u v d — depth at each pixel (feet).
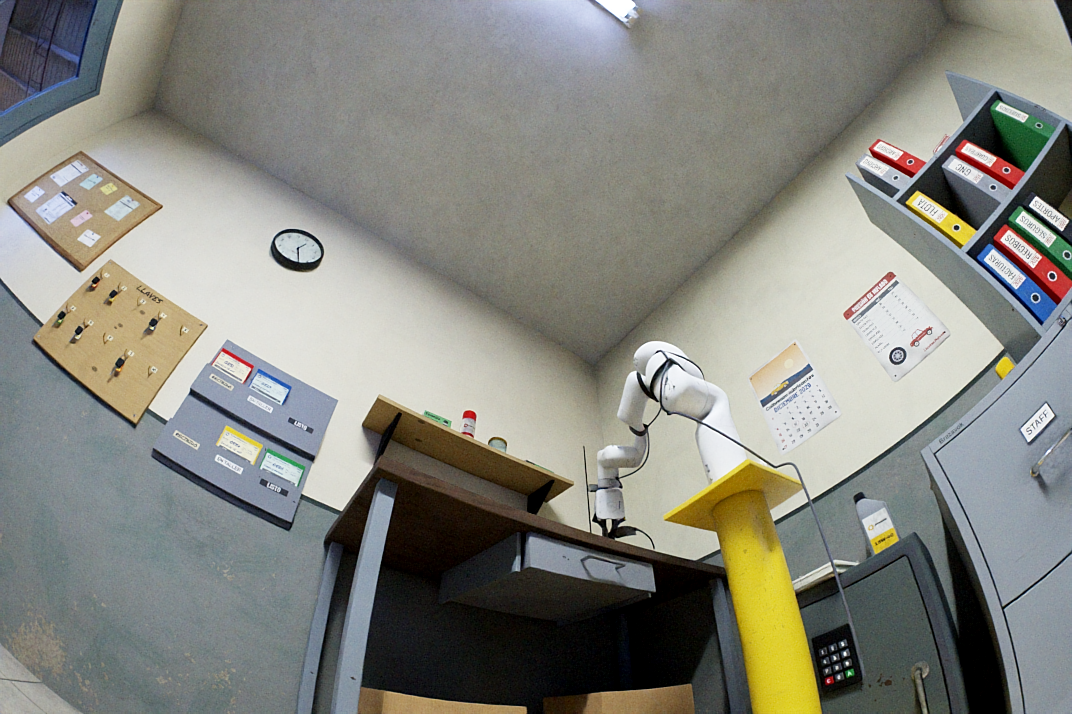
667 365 3.036
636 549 3.649
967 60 3.206
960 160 2.724
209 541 2.707
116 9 1.878
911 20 3.841
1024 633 0.685
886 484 3.317
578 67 5.456
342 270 6.161
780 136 6.032
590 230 7.422
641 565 3.625
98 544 1.774
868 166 4.012
